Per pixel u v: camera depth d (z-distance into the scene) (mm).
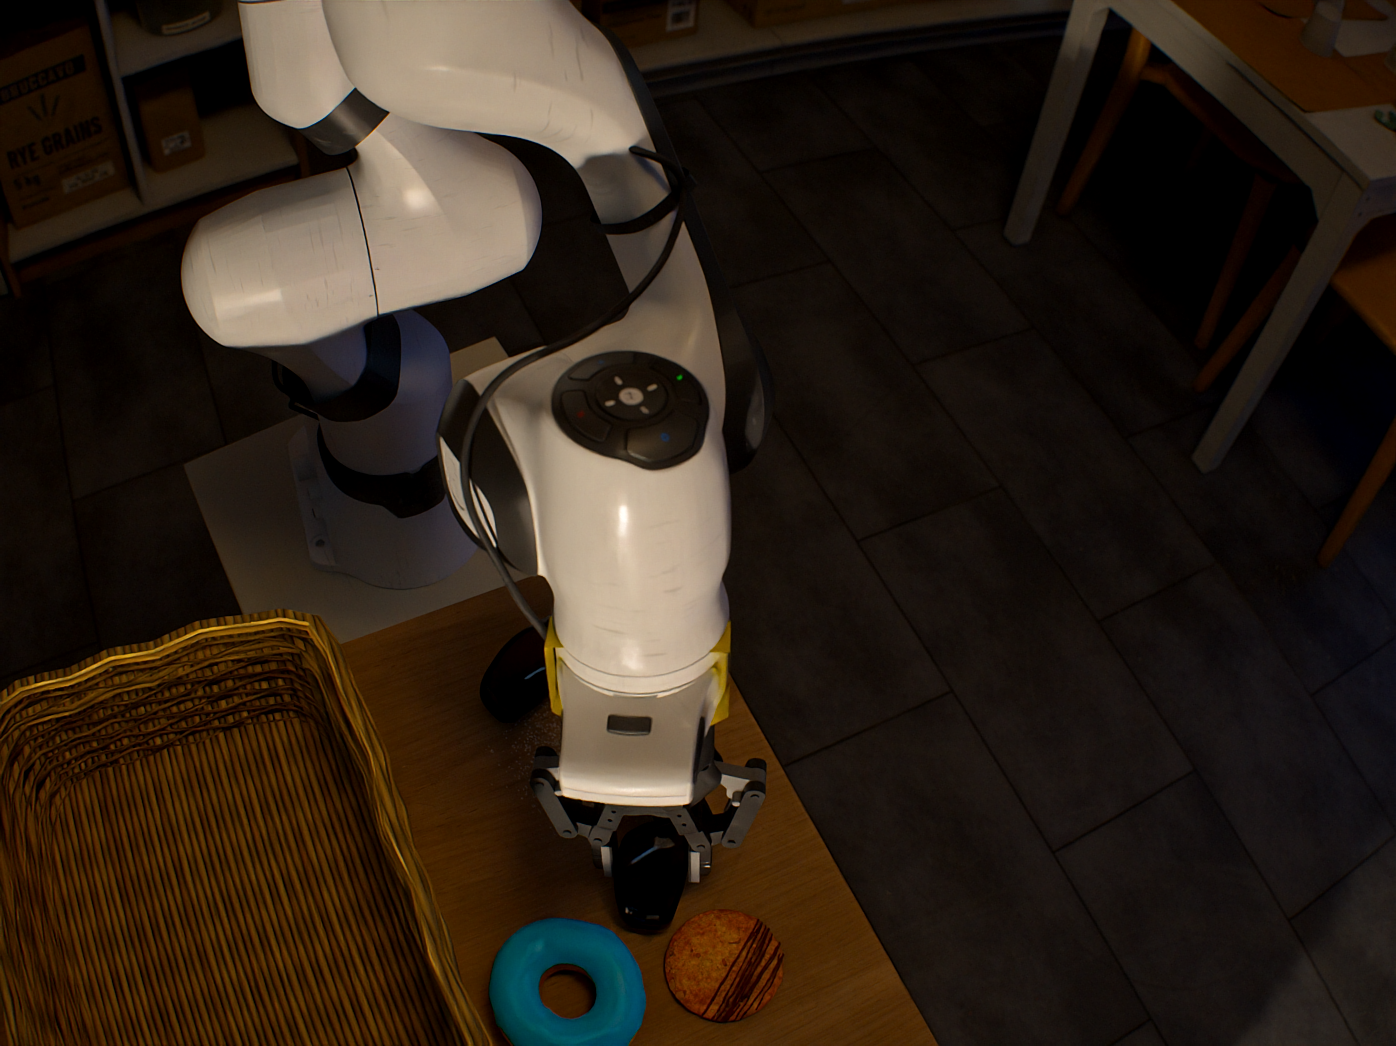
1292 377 2311
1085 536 2025
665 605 550
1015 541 2007
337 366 816
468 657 852
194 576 1846
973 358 2239
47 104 1946
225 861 673
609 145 579
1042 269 2407
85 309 2161
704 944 736
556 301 2236
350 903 668
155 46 1951
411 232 758
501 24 511
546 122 560
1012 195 2541
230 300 739
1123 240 2496
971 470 2085
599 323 570
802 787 1732
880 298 2308
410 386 870
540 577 894
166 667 663
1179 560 2014
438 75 513
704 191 2449
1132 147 2715
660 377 534
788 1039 717
